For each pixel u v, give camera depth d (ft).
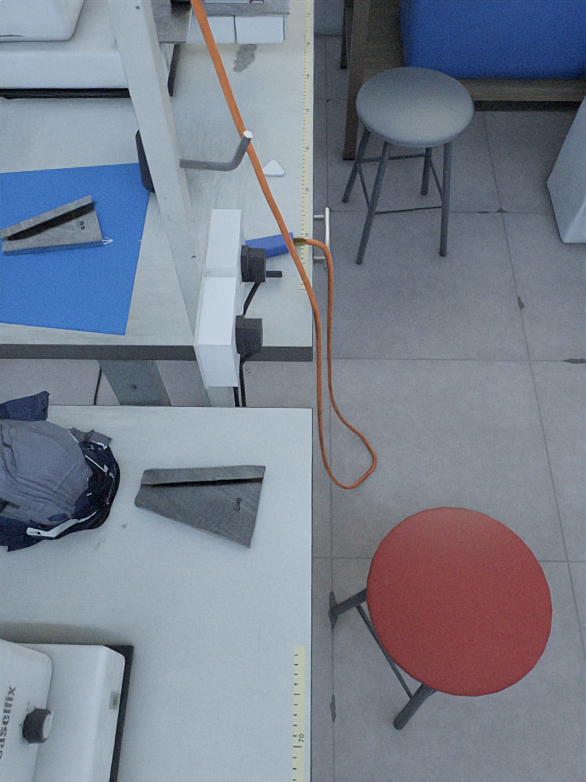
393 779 4.220
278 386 5.687
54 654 2.022
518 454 5.337
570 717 4.381
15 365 5.834
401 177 6.931
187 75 3.945
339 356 5.831
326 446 5.398
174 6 3.571
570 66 6.291
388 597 3.363
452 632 3.274
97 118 3.762
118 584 2.448
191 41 3.732
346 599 4.336
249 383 5.707
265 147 3.618
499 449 5.362
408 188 6.849
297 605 2.401
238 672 2.291
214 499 2.594
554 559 4.909
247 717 2.220
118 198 3.438
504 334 5.922
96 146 3.644
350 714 4.412
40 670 1.866
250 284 3.143
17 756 1.717
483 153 7.096
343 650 4.615
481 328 5.958
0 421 2.409
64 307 3.090
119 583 2.450
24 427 2.369
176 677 2.286
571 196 6.200
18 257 3.248
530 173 6.935
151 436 2.750
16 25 3.534
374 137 7.247
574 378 5.684
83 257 3.241
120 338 2.999
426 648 3.238
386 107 5.262
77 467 2.419
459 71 6.373
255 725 2.208
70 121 3.753
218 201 3.419
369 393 5.640
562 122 7.329
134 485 2.643
